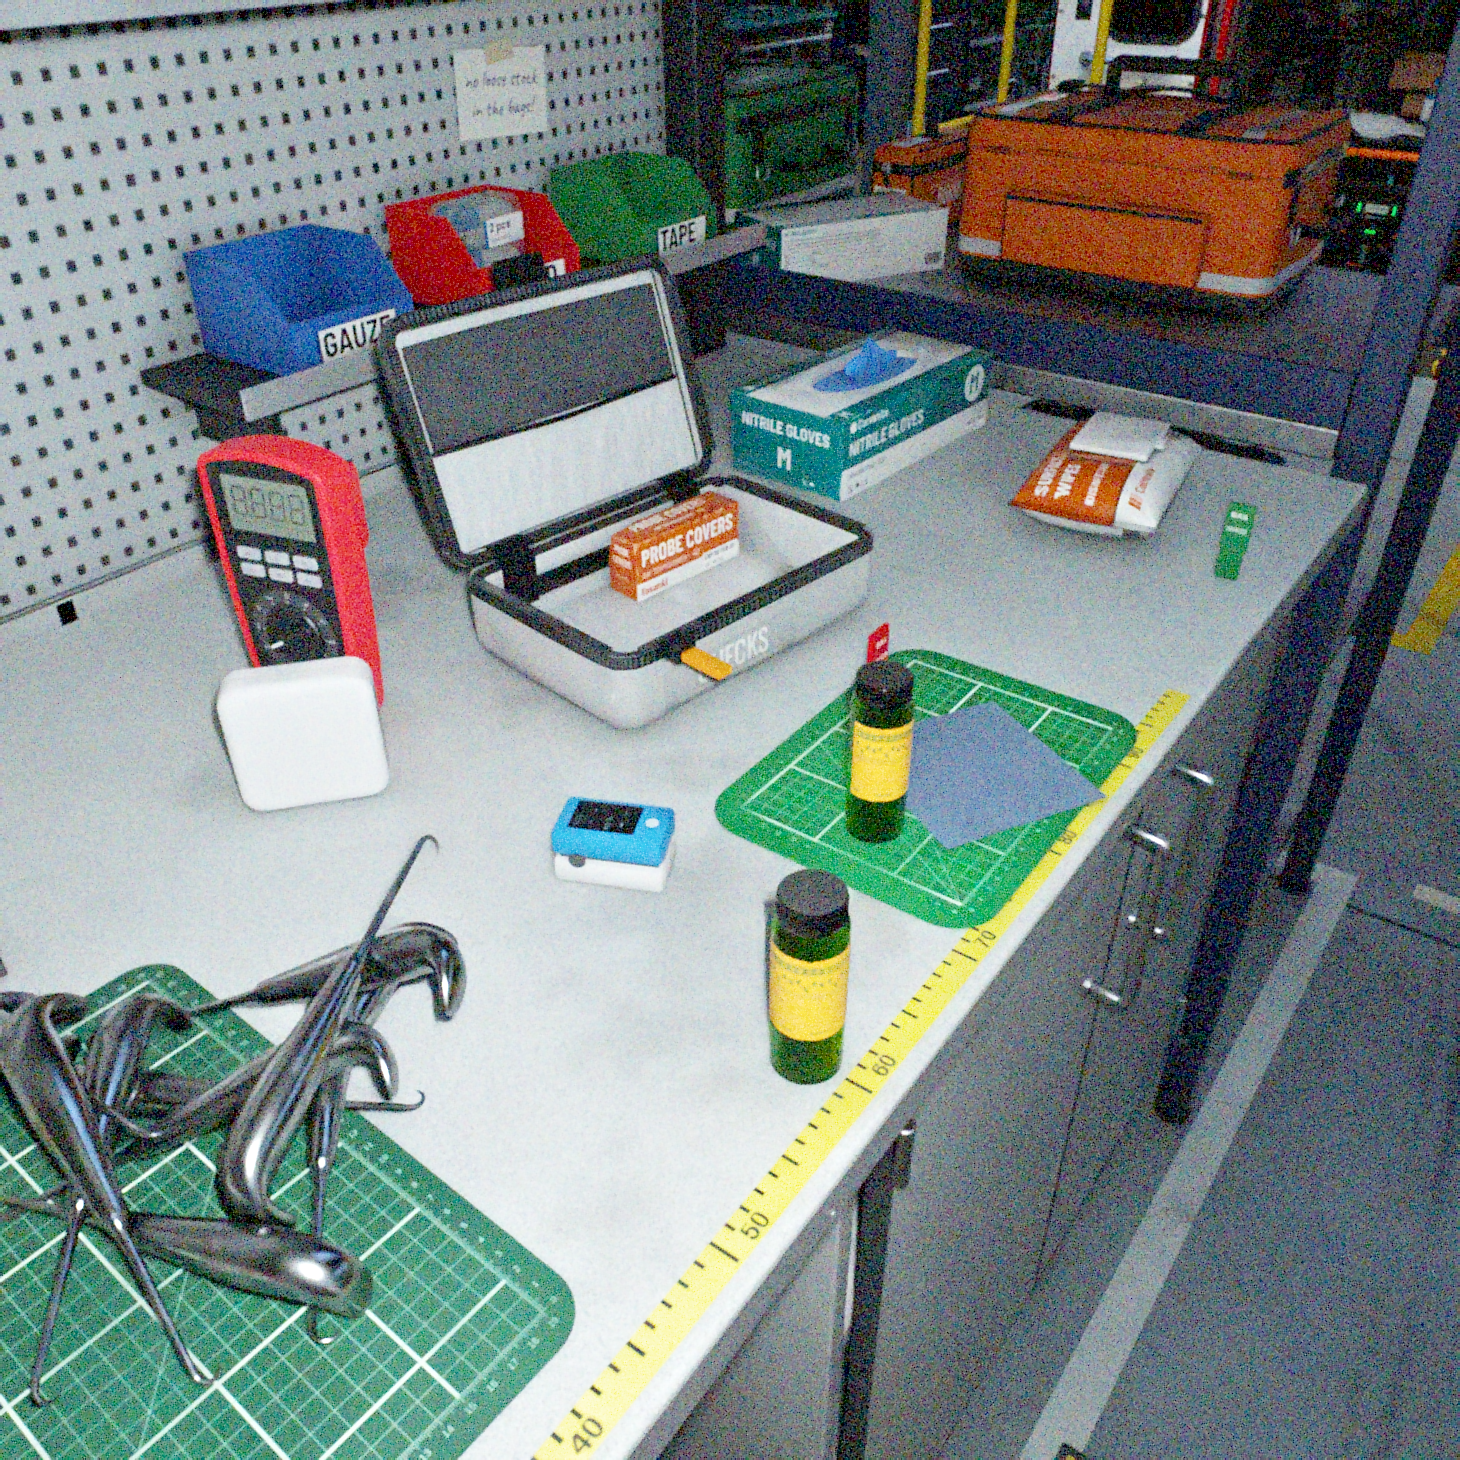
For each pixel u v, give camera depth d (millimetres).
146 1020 531
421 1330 458
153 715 802
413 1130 535
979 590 939
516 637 804
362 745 707
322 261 1000
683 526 898
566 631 762
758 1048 572
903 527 1030
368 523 1040
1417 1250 1478
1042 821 705
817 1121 538
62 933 636
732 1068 562
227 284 902
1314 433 1138
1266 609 913
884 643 772
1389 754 2314
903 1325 860
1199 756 1057
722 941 629
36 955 623
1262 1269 1459
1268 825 1347
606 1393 441
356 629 740
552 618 775
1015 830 698
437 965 508
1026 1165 1032
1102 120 1392
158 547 989
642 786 737
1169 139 1347
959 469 1131
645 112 1269
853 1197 734
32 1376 426
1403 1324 1403
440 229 1015
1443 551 3008
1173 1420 1316
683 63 1254
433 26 1036
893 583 948
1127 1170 1571
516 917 645
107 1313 464
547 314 859
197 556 1090
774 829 700
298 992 537
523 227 1112
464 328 821
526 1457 424
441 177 1092
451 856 685
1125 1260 1468
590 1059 567
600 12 1177
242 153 939
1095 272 1439
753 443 1106
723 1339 467
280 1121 466
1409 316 1049
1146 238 1388
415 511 1060
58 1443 425
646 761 758
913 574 961
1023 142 1435
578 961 618
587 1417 434
